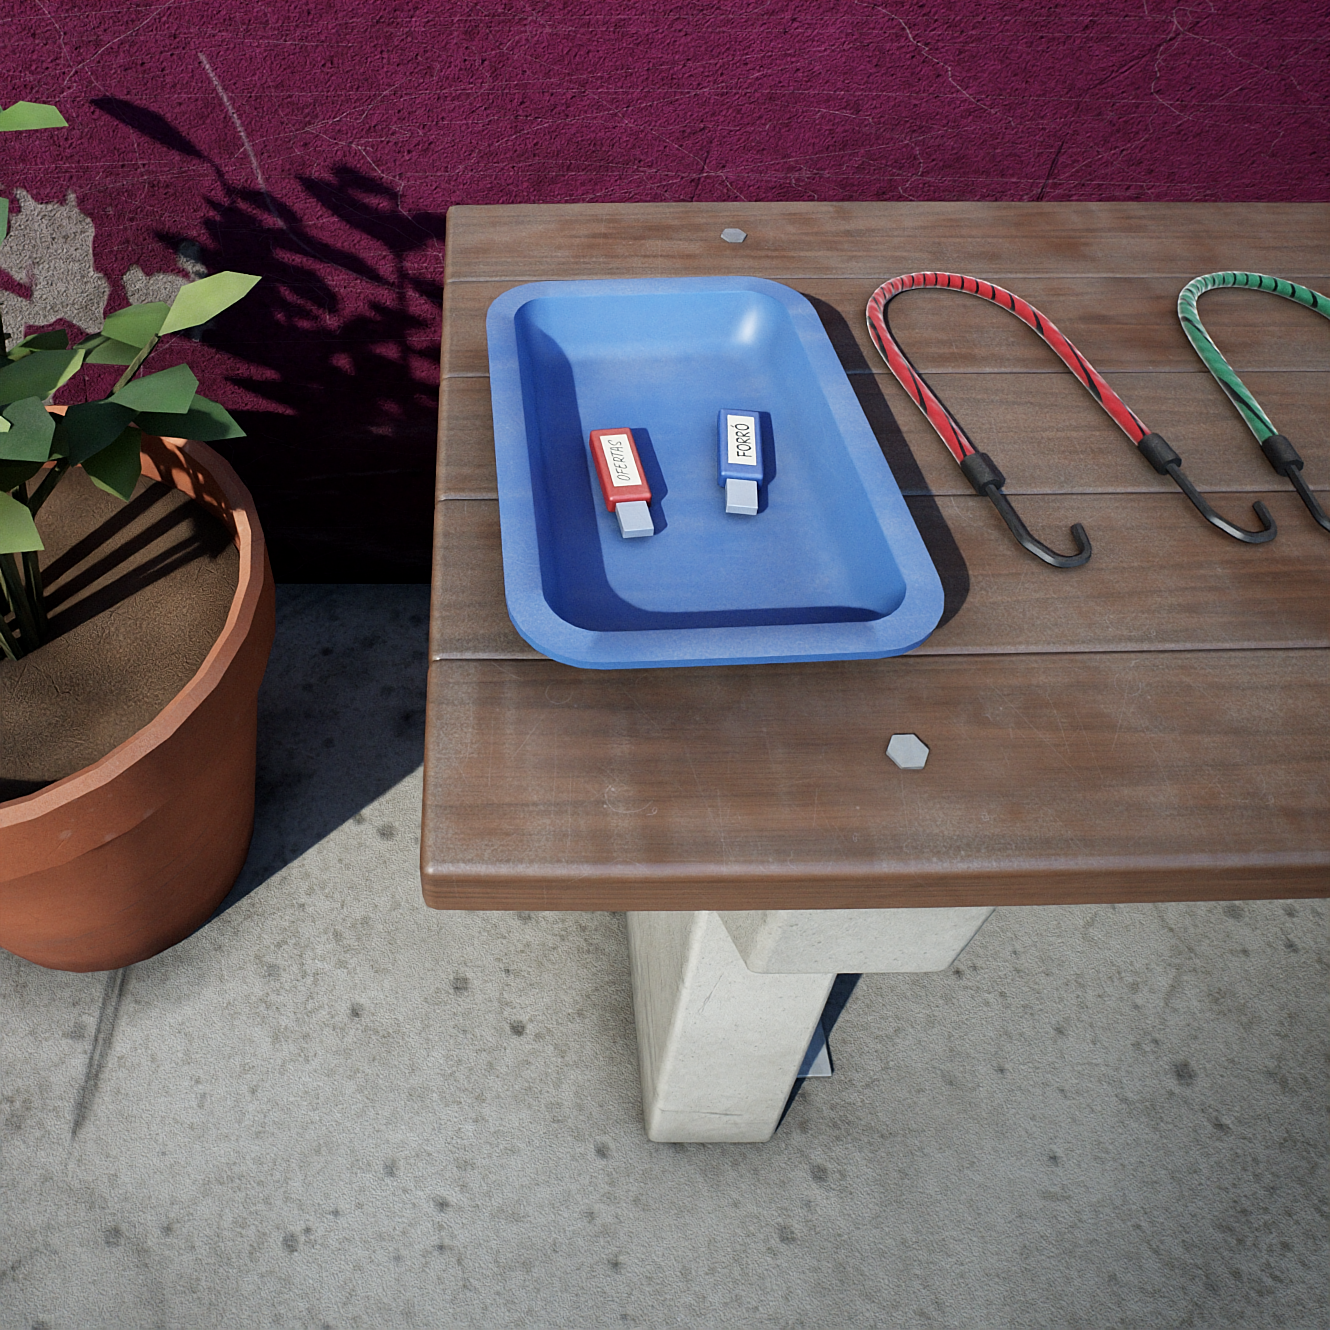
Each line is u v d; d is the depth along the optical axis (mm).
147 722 587
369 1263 594
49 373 498
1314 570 387
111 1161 638
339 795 828
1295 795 319
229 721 576
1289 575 386
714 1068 572
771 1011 535
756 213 598
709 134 677
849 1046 670
